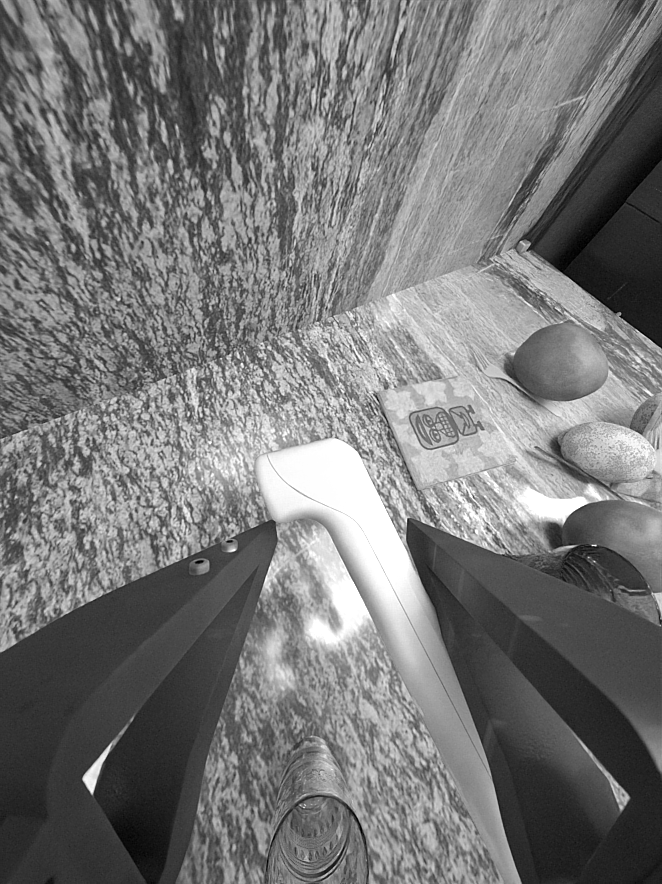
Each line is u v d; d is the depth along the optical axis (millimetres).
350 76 249
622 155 639
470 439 397
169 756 57
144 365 370
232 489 347
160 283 300
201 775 62
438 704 78
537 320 542
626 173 713
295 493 84
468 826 245
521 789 52
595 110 436
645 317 695
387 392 418
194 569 66
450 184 401
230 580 73
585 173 522
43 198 211
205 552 78
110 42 175
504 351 497
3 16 153
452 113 322
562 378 395
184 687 66
